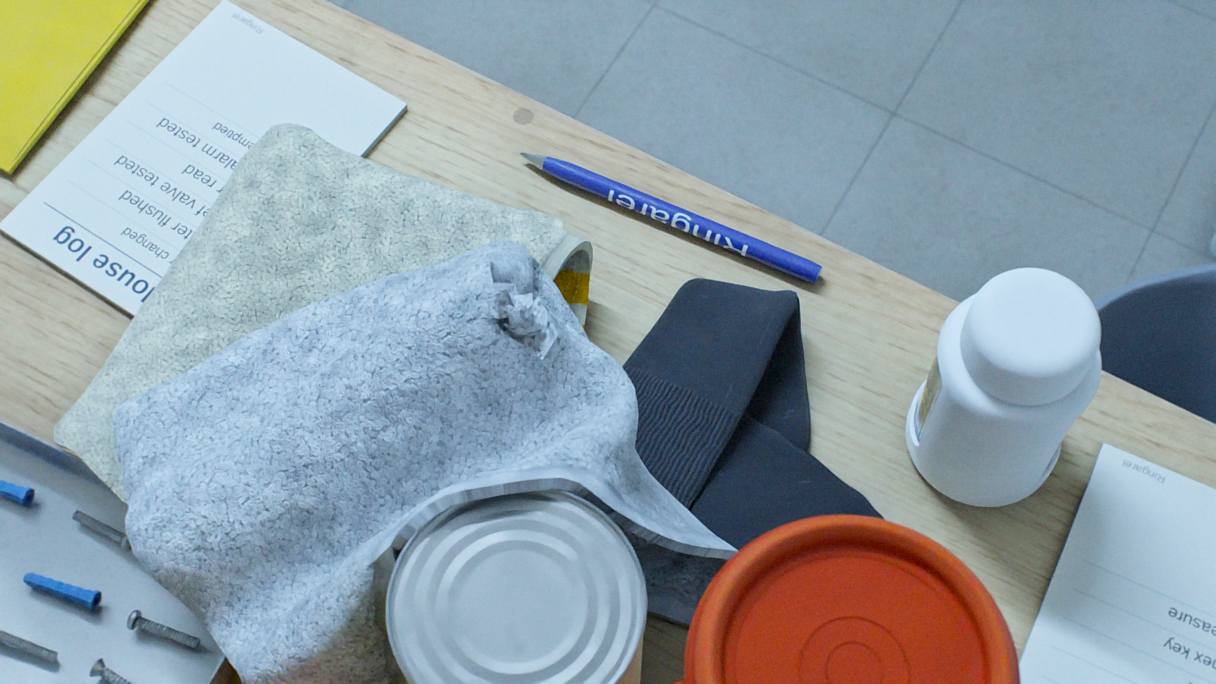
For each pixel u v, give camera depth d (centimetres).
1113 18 190.1
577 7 190.0
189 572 58.5
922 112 183.6
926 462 64.0
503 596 51.4
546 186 71.6
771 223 70.9
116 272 68.9
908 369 67.7
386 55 74.8
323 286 65.2
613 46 187.4
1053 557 63.9
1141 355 153.8
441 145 72.6
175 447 60.9
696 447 64.7
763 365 65.1
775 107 183.7
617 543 52.2
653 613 62.3
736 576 46.5
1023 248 175.5
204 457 60.1
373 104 73.1
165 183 71.0
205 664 61.4
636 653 50.3
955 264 174.5
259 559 58.9
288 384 61.8
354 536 59.1
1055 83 185.7
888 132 182.3
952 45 188.0
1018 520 64.6
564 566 51.8
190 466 59.6
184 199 70.7
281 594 59.3
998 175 179.8
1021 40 188.4
